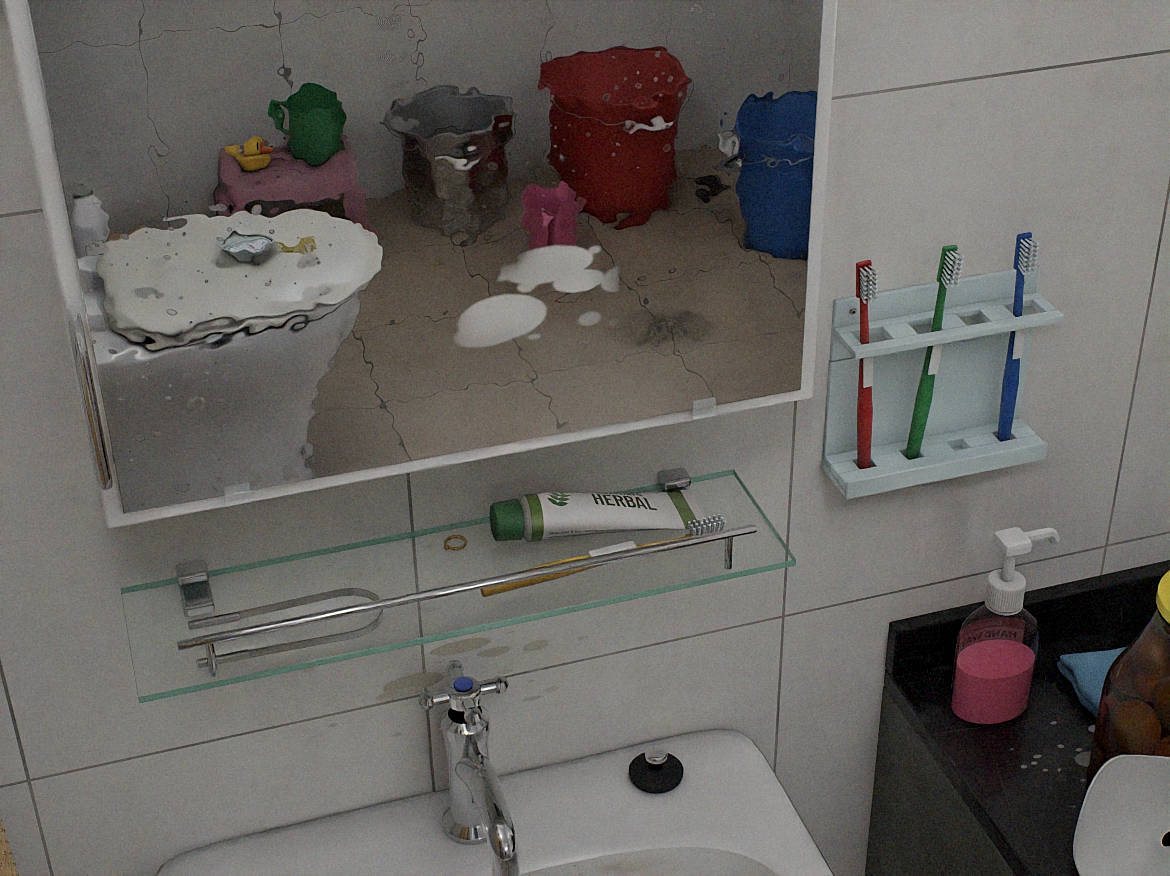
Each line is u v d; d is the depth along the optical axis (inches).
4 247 43.88
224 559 50.54
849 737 62.27
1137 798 50.34
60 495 47.89
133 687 51.85
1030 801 55.58
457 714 53.34
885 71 48.94
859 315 52.71
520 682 56.31
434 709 55.79
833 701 61.09
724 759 58.43
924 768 59.19
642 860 55.56
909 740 59.98
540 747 58.01
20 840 53.47
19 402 46.13
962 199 51.93
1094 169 52.84
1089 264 54.64
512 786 57.52
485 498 52.22
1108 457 59.12
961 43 49.22
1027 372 56.12
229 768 54.50
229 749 54.12
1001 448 55.29
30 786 52.55
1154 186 53.85
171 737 53.21
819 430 54.75
